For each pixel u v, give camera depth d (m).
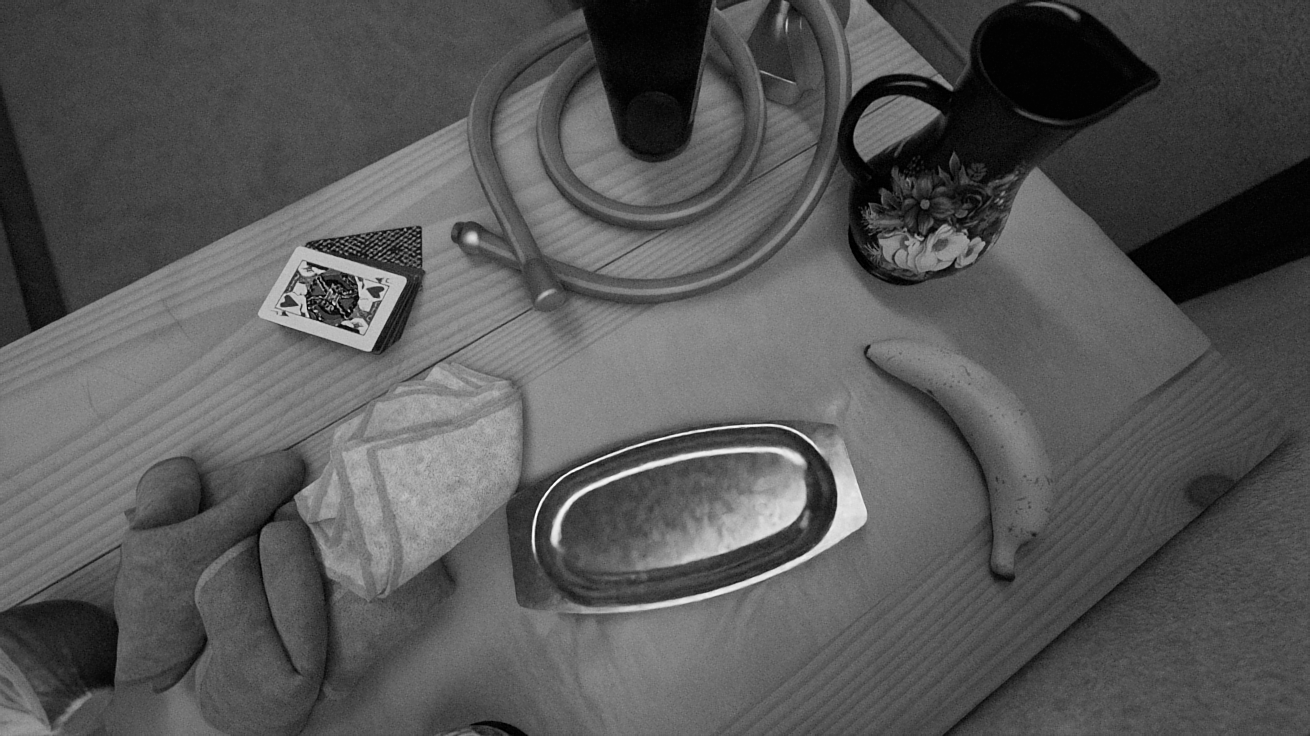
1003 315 0.328
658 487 0.296
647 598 0.268
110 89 1.415
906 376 0.297
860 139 0.372
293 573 0.235
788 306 0.332
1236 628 0.222
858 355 0.321
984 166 0.231
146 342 0.326
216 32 1.477
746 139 0.349
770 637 0.274
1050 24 0.216
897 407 0.311
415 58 1.446
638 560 0.284
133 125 1.378
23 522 0.293
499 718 0.263
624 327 0.328
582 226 0.351
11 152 1.324
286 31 1.478
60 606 0.245
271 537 0.238
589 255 0.344
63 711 0.226
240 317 0.331
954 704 0.265
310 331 0.310
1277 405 0.356
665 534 0.288
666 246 0.346
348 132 1.370
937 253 0.279
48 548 0.289
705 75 0.390
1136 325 0.322
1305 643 0.198
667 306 0.332
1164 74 0.689
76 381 0.318
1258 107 0.627
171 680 0.246
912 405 0.312
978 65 0.201
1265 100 0.618
